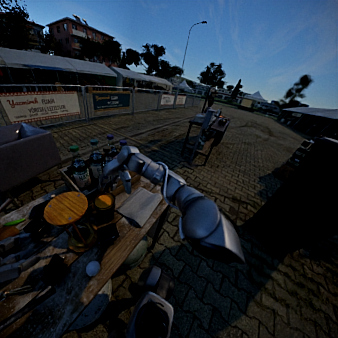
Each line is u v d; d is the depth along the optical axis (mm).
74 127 3405
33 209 477
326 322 739
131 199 603
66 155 2212
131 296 827
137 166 359
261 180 2363
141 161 355
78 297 300
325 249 1249
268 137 5971
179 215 1477
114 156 665
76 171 518
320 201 824
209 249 160
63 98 2984
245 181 2253
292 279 983
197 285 923
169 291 394
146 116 5445
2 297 262
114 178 493
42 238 404
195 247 186
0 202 1252
